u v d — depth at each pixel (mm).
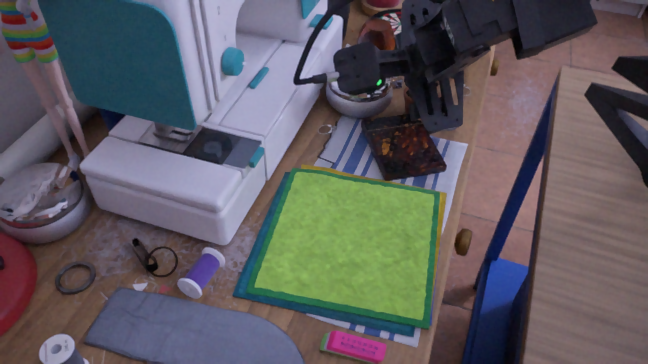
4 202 517
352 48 534
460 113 566
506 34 451
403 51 542
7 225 519
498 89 2038
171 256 531
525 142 1815
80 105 655
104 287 504
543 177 746
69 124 637
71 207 530
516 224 1549
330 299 489
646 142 308
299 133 672
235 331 469
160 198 507
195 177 503
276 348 458
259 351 456
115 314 478
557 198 683
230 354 453
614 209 671
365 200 579
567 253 619
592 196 686
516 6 434
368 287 499
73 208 535
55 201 520
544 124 966
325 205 572
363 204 575
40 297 495
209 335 465
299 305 489
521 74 2115
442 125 564
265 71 625
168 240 546
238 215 532
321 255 525
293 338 470
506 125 1880
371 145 642
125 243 541
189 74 419
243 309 490
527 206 1601
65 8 402
